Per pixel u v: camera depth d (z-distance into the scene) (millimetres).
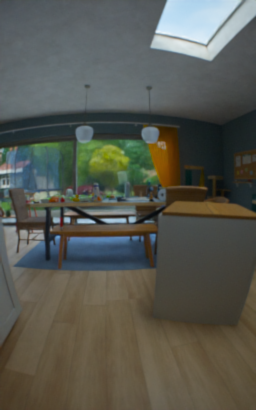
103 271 1915
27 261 2011
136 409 432
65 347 822
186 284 1036
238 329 883
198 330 964
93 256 2327
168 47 1492
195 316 1036
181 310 1067
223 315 963
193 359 722
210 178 3902
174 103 3067
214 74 1847
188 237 1001
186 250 1014
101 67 1909
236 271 913
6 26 745
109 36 1277
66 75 2014
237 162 3494
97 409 424
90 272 1879
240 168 3411
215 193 3950
